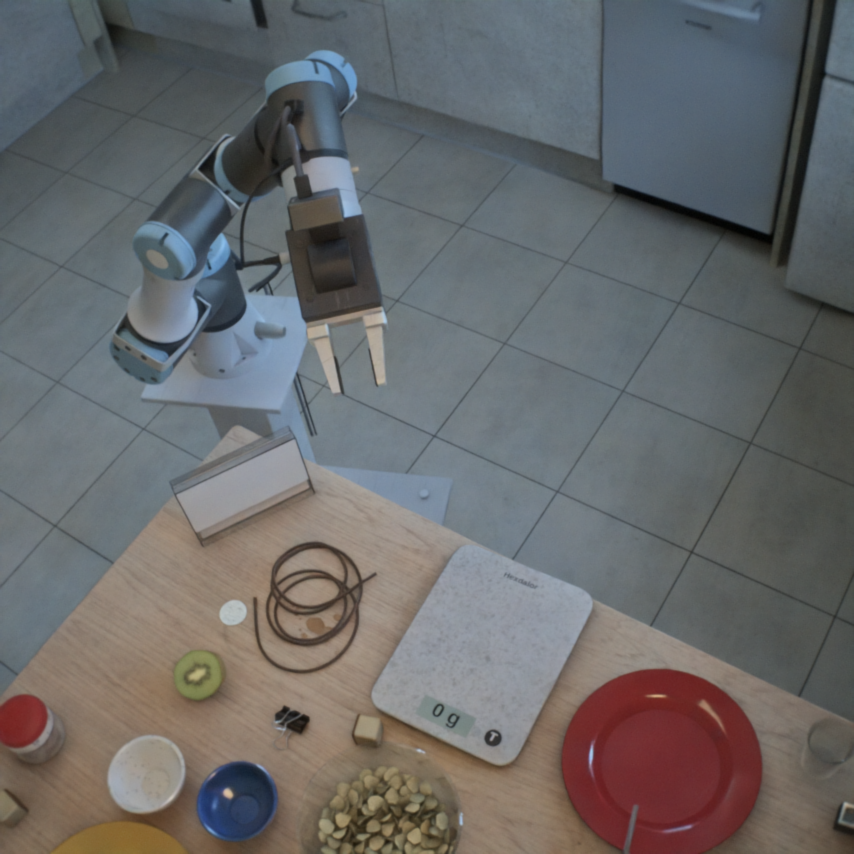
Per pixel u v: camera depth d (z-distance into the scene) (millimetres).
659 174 2437
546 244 2582
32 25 2935
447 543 1208
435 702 1069
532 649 1096
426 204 2720
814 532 2008
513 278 2519
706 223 2576
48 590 2102
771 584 1950
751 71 2087
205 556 1229
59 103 3222
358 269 888
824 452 2121
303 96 903
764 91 2104
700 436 2179
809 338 2314
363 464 2222
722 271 2468
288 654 1140
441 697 1072
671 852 948
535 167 2760
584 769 1011
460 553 1177
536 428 2235
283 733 1081
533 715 1050
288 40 2827
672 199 2471
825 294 2298
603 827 971
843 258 2195
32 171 3014
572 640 1097
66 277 2696
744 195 2337
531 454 2195
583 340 2375
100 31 3168
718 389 2250
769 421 2184
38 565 2142
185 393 1509
